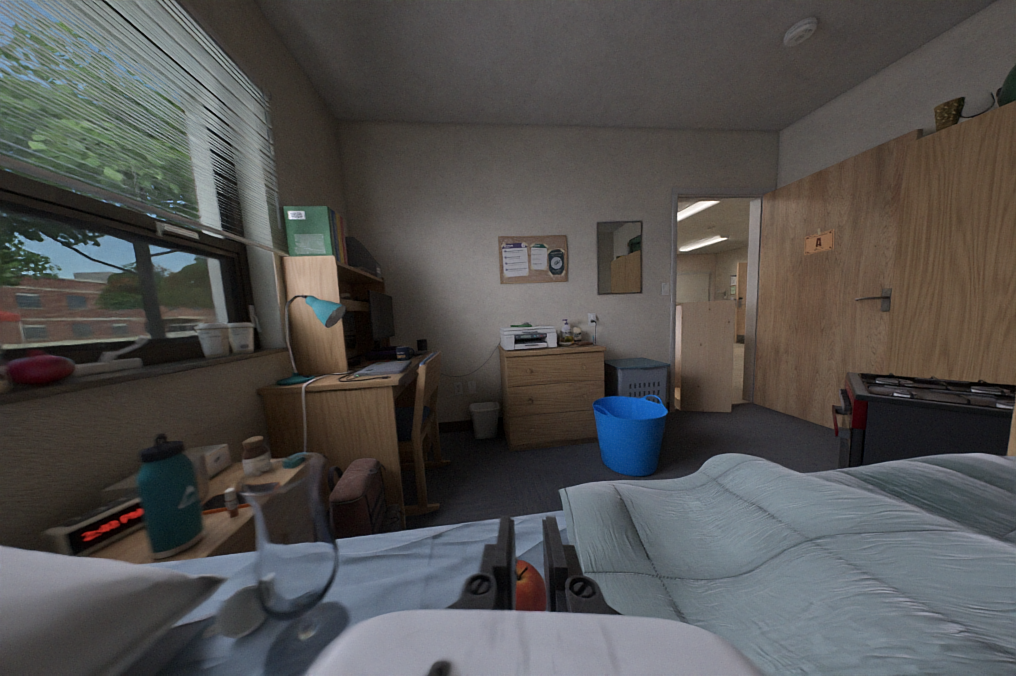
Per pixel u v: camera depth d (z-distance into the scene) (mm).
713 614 288
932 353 1388
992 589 230
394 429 1275
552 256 2374
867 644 210
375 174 2169
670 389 2623
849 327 2002
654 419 1562
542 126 2274
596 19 1466
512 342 2009
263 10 1348
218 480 807
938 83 1666
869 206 1866
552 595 101
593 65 1740
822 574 271
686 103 2106
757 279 2677
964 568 246
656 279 2515
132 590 208
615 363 2273
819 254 2154
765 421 2343
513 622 66
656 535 391
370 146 2146
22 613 173
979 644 193
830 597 251
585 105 2076
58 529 540
